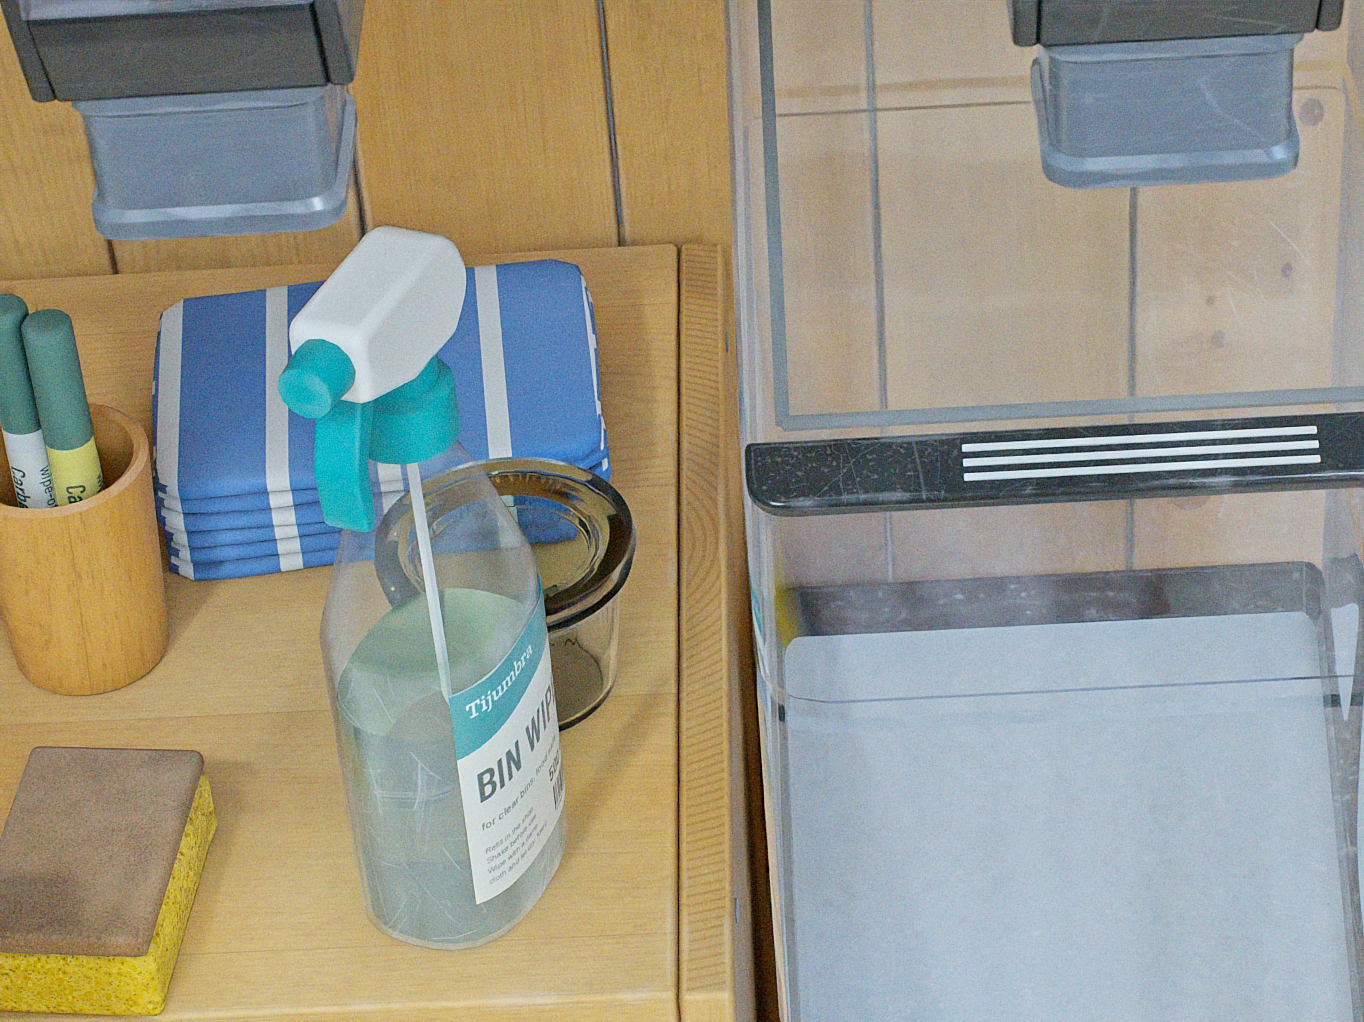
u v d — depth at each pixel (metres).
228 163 0.860
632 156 1.525
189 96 0.846
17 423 1.278
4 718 1.315
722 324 1.480
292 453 1.352
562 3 1.481
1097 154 0.859
